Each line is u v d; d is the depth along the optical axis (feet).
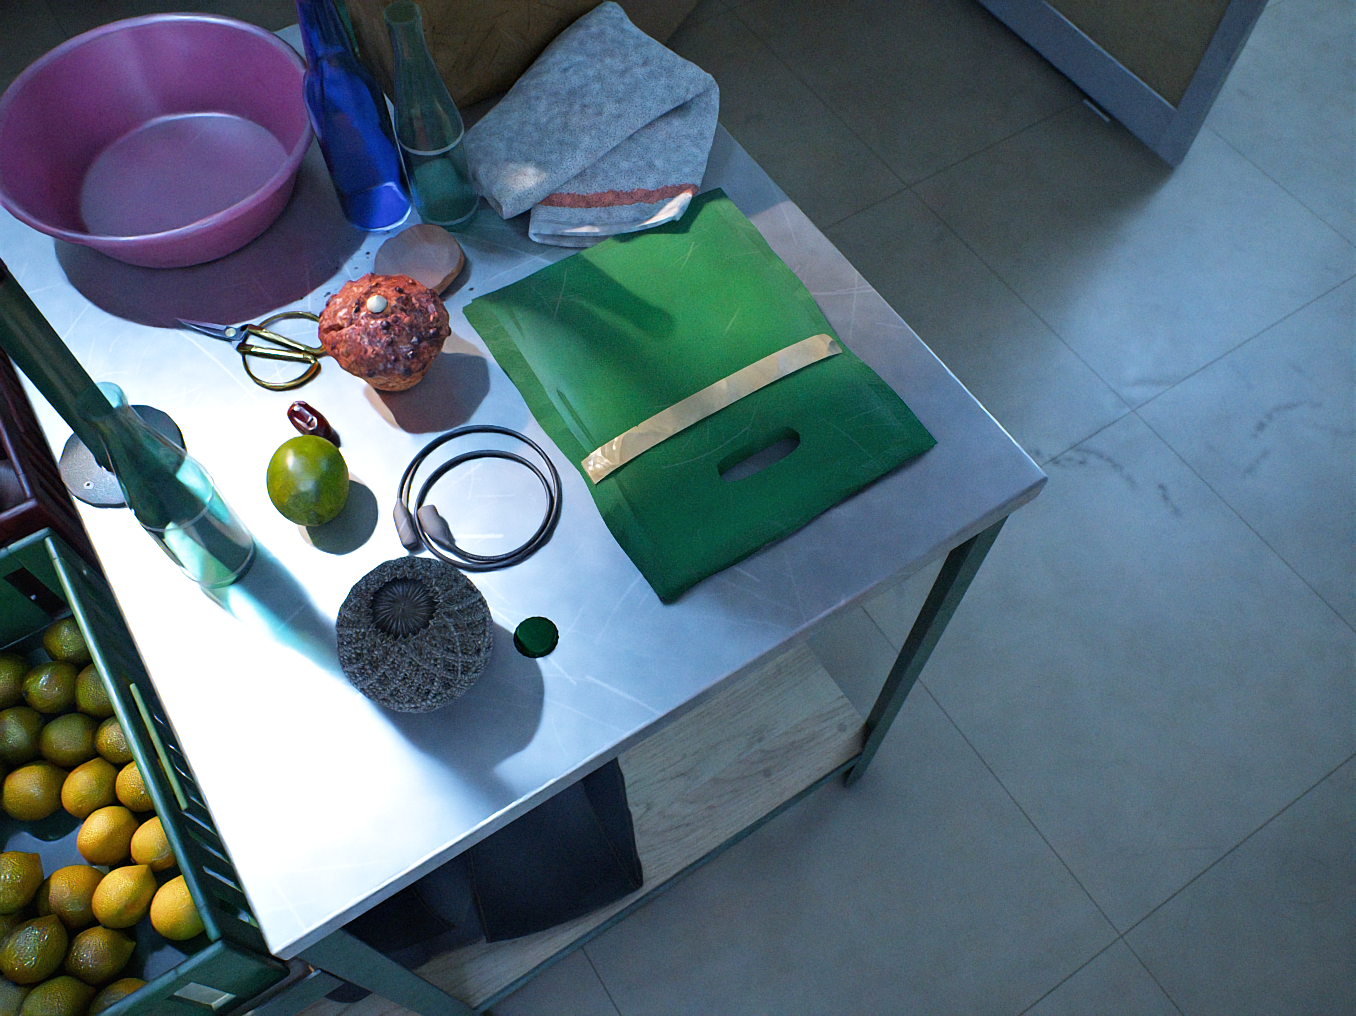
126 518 2.666
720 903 4.829
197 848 2.474
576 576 2.603
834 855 4.932
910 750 5.165
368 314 2.654
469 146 3.111
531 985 4.663
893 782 5.092
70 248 3.072
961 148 7.053
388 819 2.328
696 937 4.761
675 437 2.713
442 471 2.737
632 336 2.847
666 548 2.571
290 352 2.881
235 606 2.558
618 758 4.599
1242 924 4.807
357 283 2.742
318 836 2.309
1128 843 4.969
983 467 2.757
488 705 2.449
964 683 5.326
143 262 2.974
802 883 4.873
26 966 2.481
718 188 3.141
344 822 2.324
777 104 7.231
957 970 4.707
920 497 2.714
